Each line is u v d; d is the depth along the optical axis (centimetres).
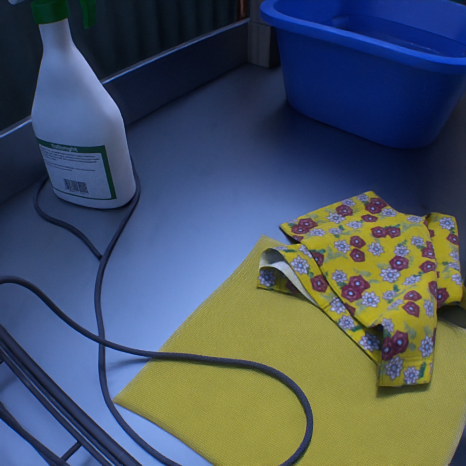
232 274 39.9
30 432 29.1
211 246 42.7
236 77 70.7
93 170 42.6
